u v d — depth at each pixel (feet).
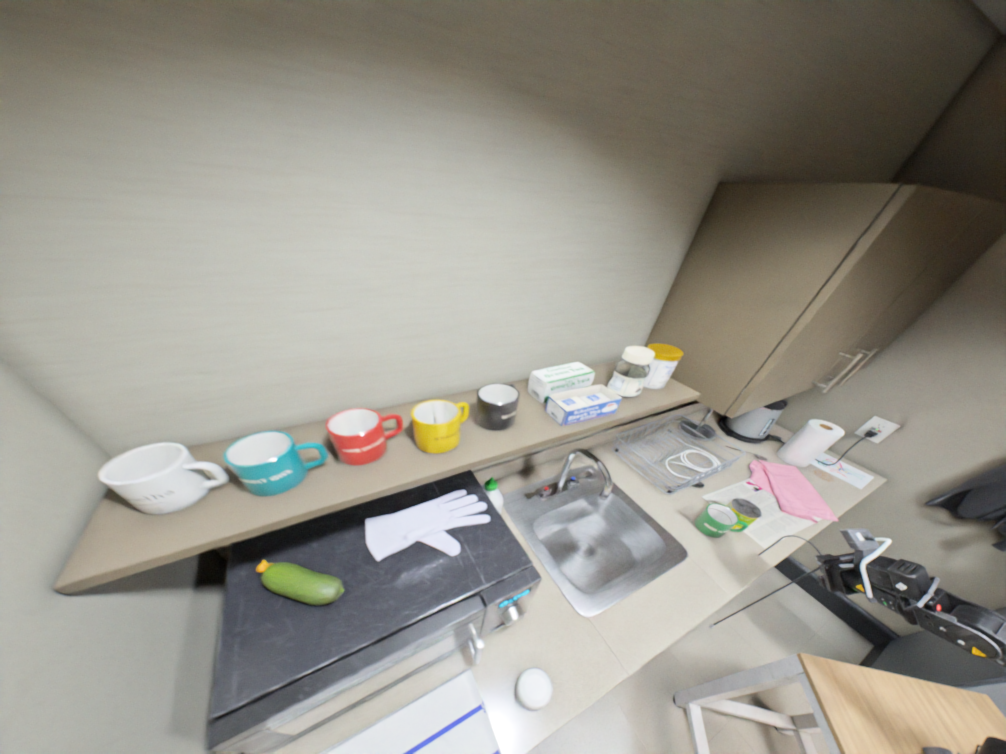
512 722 1.996
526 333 2.534
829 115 2.493
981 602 3.703
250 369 1.794
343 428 1.919
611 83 1.688
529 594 2.124
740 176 2.485
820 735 3.798
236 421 1.947
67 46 0.975
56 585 1.238
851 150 2.867
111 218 1.227
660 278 2.821
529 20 1.394
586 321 2.750
